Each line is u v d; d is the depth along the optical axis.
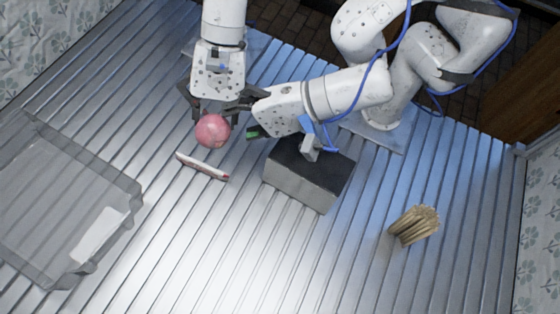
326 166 0.814
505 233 0.961
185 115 0.986
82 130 0.906
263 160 0.944
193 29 1.123
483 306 0.851
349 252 0.863
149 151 0.907
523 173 1.055
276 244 0.846
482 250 0.919
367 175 0.985
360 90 0.569
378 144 1.021
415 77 0.878
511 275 0.899
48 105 0.924
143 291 0.756
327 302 0.802
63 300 0.726
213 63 0.557
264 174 0.880
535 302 0.799
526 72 2.016
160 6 1.147
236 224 0.853
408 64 0.844
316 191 0.814
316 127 1.019
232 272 0.802
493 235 0.944
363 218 0.910
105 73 0.997
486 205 0.984
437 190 0.983
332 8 2.527
